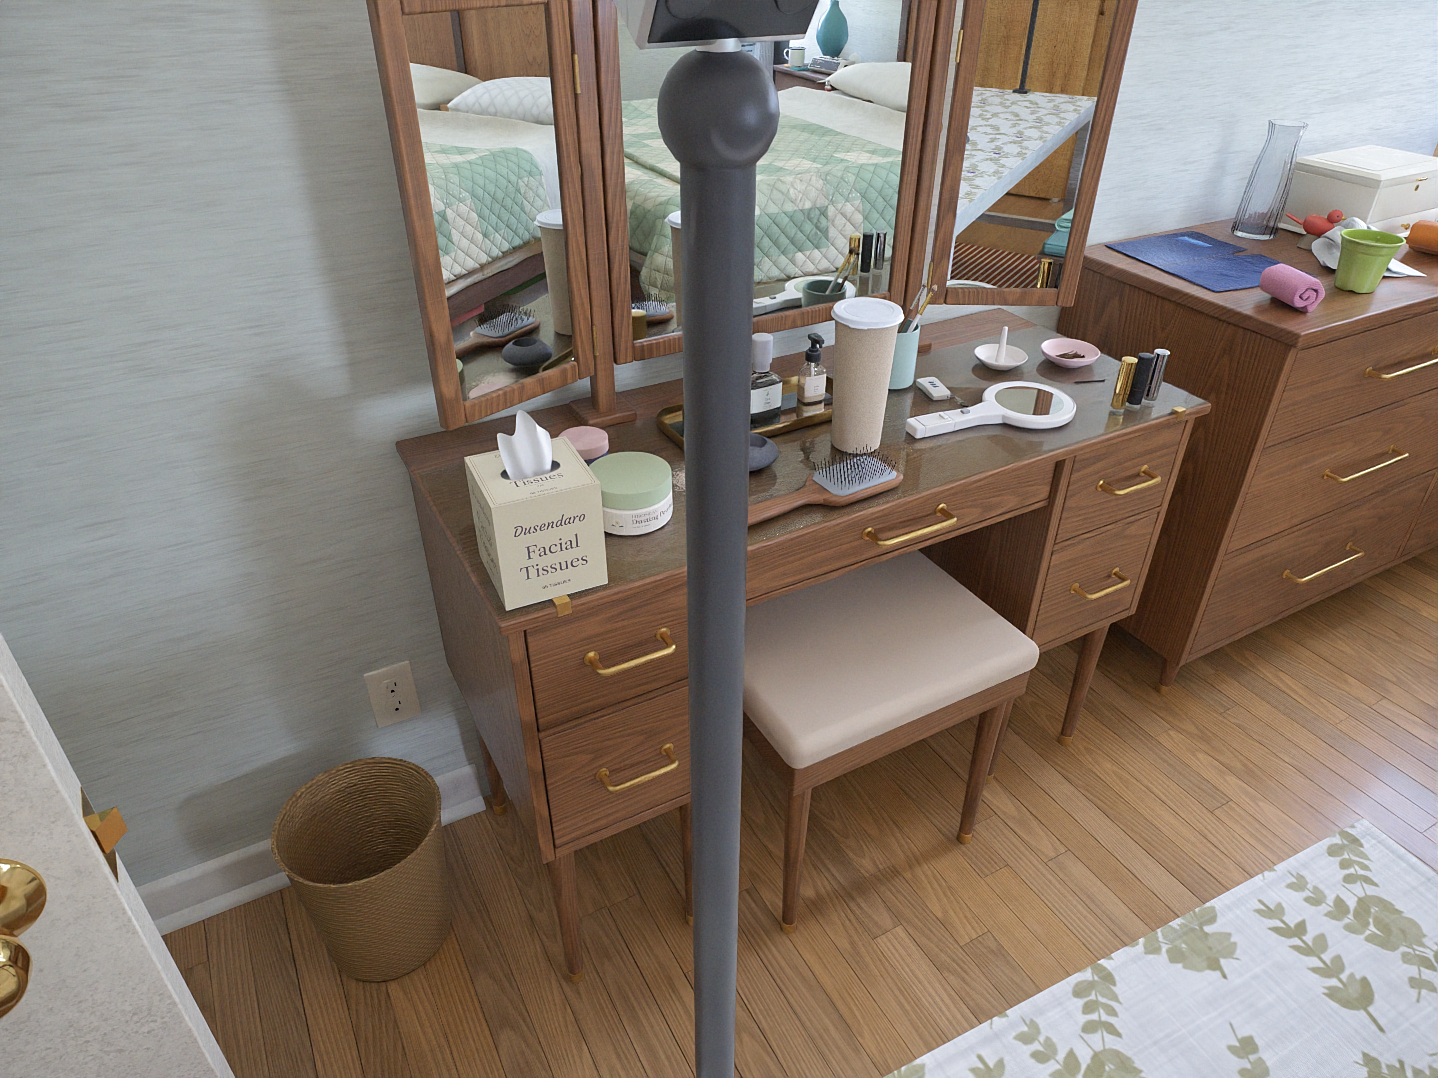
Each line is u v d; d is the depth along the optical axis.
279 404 1.225
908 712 1.317
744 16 0.202
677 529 1.143
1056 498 1.387
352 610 1.422
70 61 0.961
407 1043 1.368
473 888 1.582
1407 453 1.793
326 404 1.254
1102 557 1.526
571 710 1.119
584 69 1.120
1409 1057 0.656
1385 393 1.697
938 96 1.377
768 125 0.212
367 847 1.536
